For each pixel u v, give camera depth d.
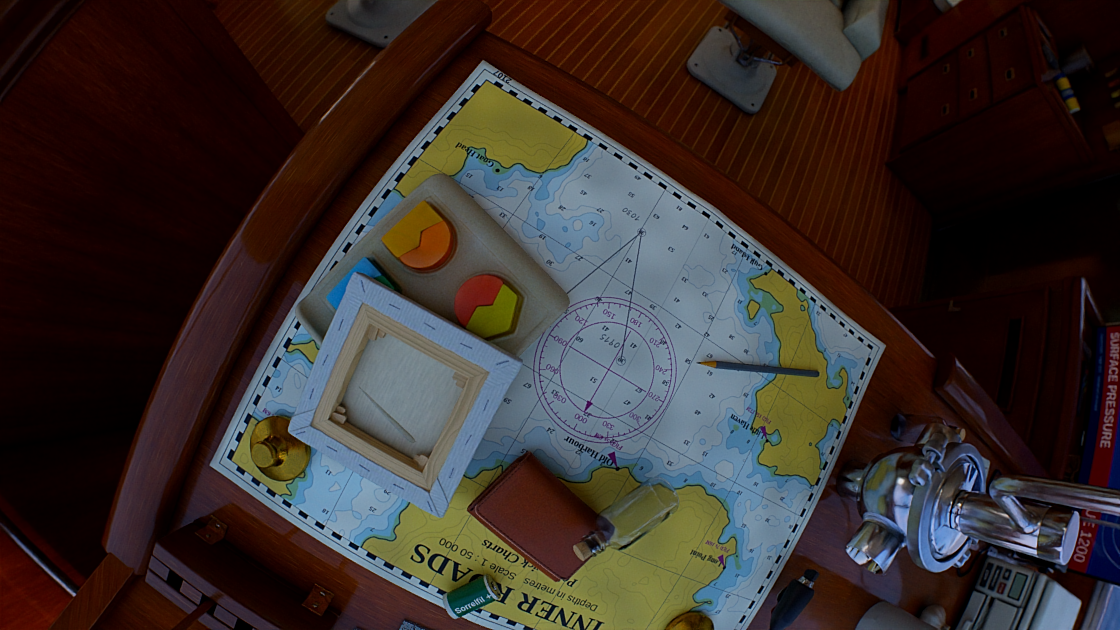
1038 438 0.663
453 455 0.294
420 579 0.317
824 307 0.440
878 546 0.309
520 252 0.343
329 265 0.324
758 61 1.390
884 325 0.465
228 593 0.223
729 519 0.390
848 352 0.444
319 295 0.307
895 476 0.327
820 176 1.595
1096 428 0.612
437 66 0.343
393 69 0.321
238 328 0.280
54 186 0.385
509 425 0.350
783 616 0.351
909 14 1.814
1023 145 1.115
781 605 0.360
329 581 0.296
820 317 0.437
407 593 0.313
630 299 0.385
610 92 1.392
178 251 0.792
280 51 1.112
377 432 0.302
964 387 0.465
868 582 0.432
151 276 0.730
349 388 0.298
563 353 0.366
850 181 1.643
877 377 0.455
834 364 0.437
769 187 1.515
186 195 0.733
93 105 0.390
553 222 0.375
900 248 1.690
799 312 0.430
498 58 0.377
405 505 0.322
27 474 0.415
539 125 0.380
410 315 0.285
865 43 0.920
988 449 0.521
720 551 0.385
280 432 0.289
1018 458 0.508
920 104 1.569
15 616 0.233
